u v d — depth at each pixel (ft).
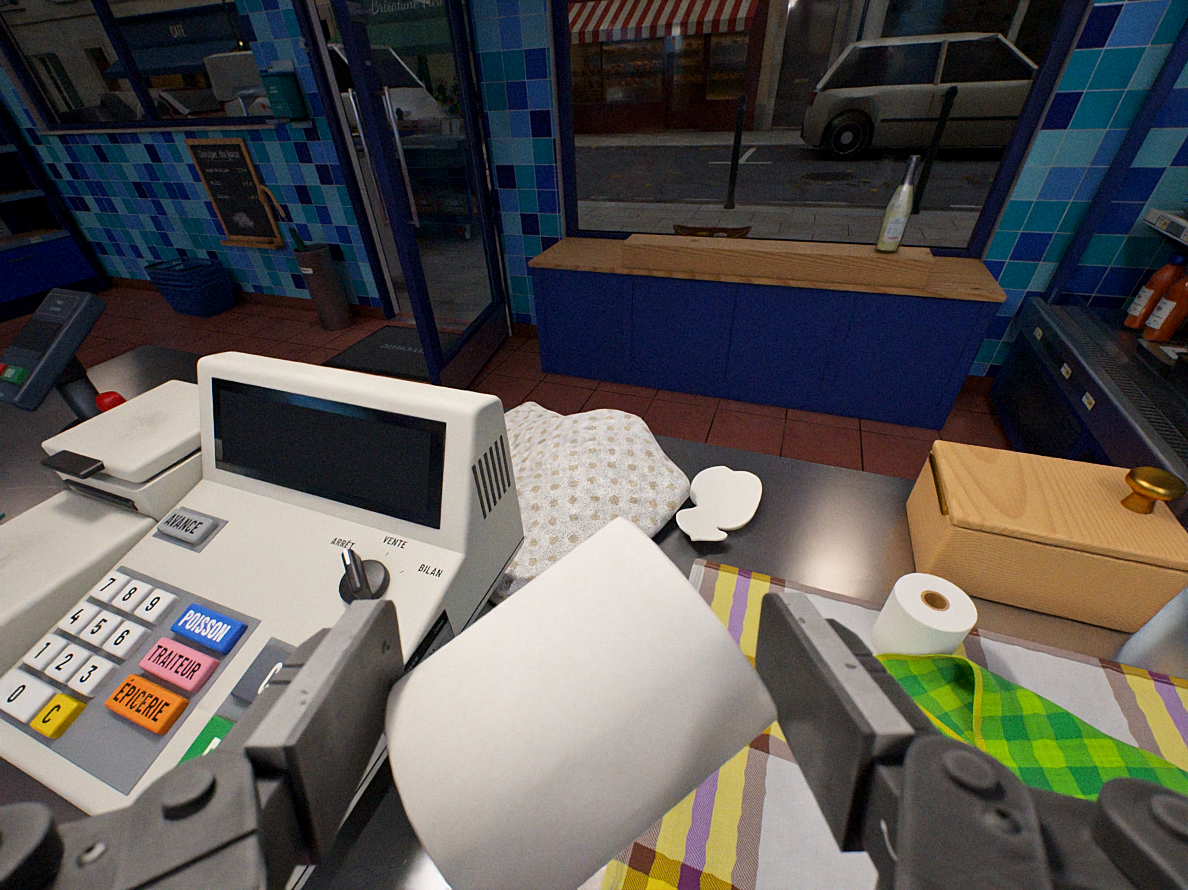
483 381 8.603
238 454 1.249
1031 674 1.197
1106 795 0.185
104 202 12.143
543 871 0.255
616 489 1.578
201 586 1.102
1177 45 4.813
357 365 9.274
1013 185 6.144
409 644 0.956
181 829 0.176
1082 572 1.222
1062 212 6.059
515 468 1.754
